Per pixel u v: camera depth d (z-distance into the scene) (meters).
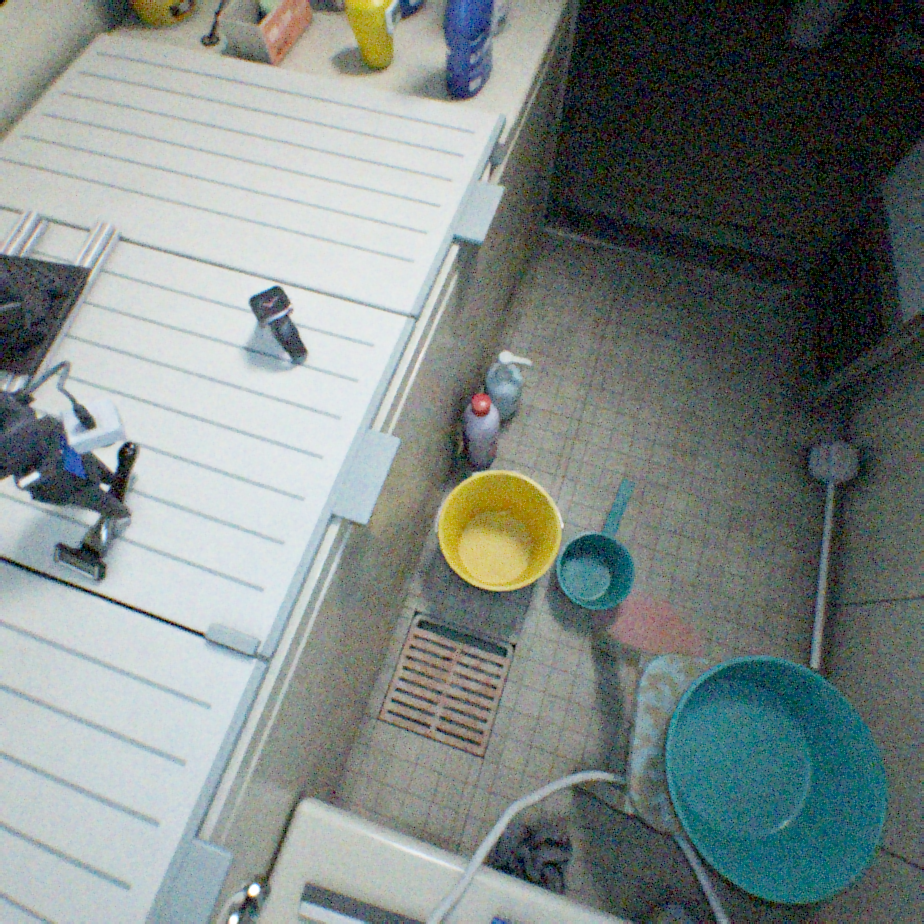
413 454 0.699
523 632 0.978
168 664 0.434
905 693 0.768
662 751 0.687
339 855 0.605
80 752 0.411
